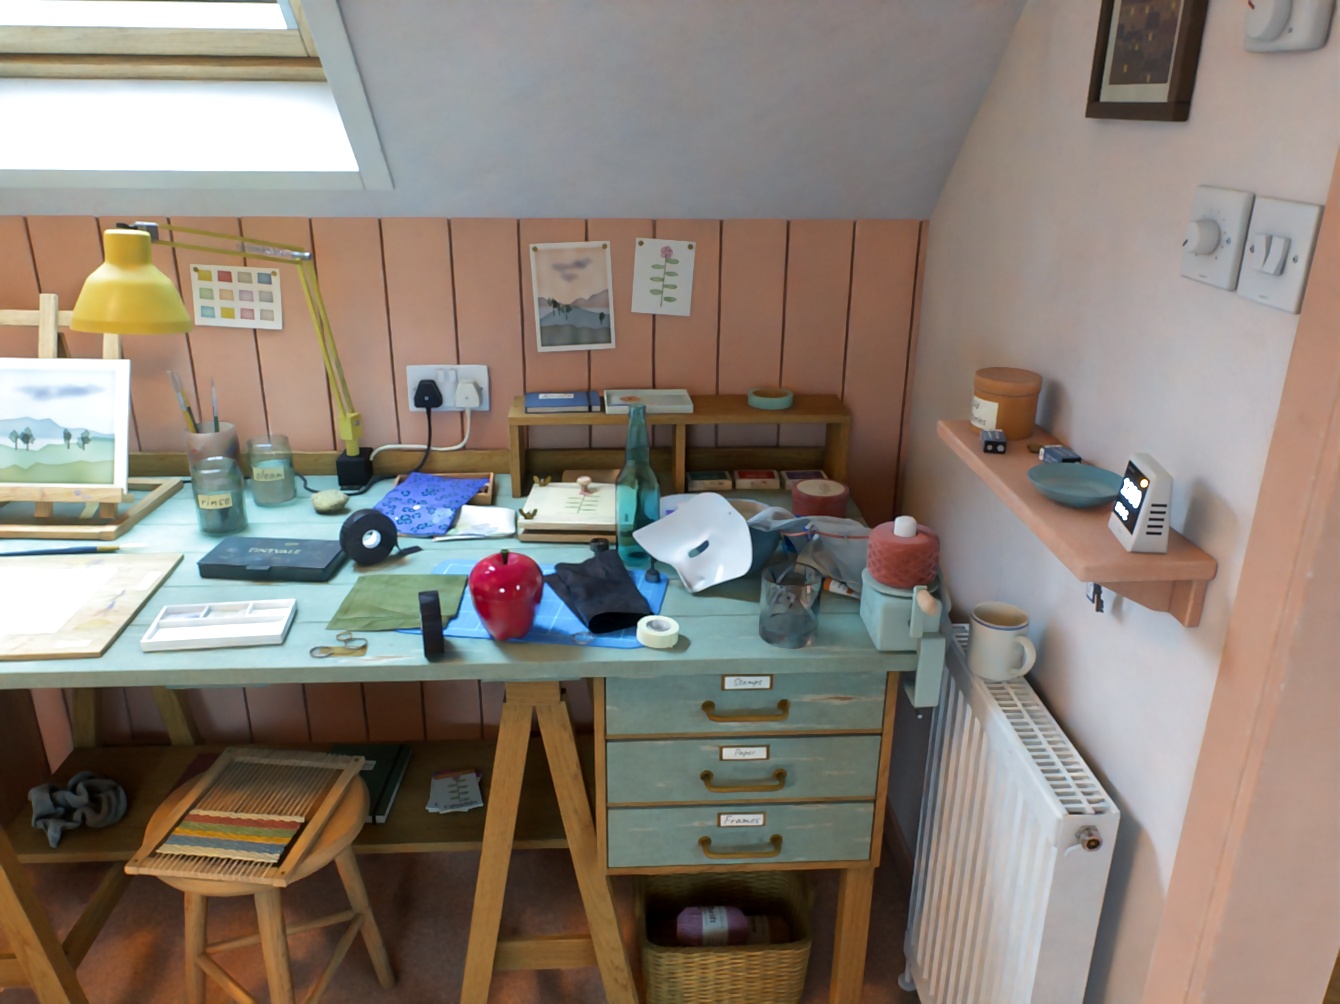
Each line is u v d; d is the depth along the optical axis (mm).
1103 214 1225
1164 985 1079
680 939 1799
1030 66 1434
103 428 1720
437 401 1934
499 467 1996
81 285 1855
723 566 1522
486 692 2203
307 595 1508
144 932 1942
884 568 1354
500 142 1674
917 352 1980
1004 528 1547
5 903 1499
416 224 1849
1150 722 1130
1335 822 945
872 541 1367
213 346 1908
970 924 1426
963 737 1440
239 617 1410
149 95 1751
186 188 1741
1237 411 966
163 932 1942
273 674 1322
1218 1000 1018
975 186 1655
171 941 1922
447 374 1940
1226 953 996
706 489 1927
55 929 1947
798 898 1863
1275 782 925
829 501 1759
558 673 1344
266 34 1707
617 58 1517
